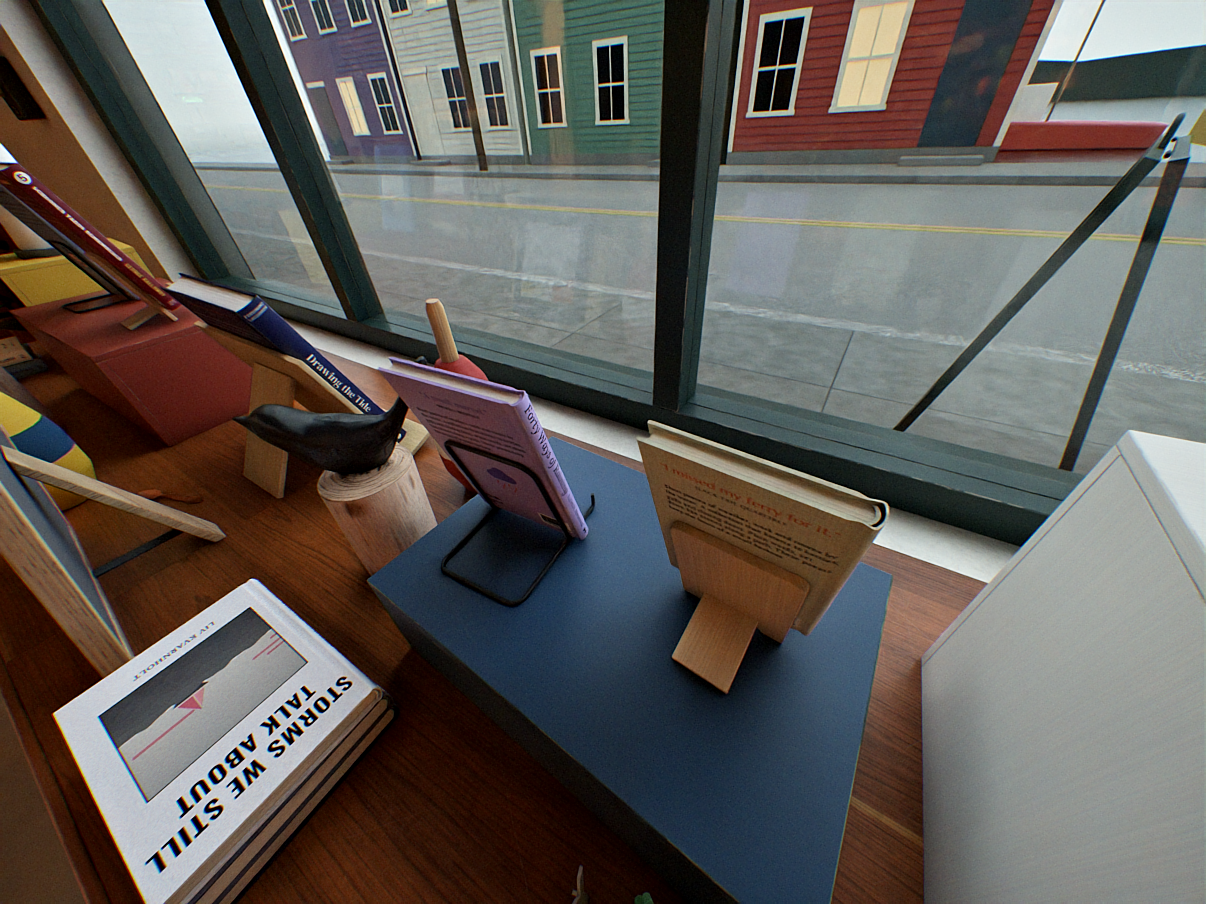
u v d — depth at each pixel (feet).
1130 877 0.587
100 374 2.490
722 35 1.541
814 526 0.632
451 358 1.841
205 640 1.406
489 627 1.185
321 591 1.810
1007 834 0.836
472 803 1.220
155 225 4.748
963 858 0.941
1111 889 0.607
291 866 1.135
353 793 1.253
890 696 1.390
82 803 1.266
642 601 1.226
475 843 1.153
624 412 2.633
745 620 1.085
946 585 1.699
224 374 2.844
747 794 0.870
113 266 2.437
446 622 1.203
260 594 1.540
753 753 0.925
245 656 1.356
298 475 2.437
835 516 0.583
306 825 1.201
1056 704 0.818
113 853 1.173
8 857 2.562
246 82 2.812
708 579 1.043
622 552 1.369
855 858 1.097
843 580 0.714
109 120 4.165
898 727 1.321
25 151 5.206
